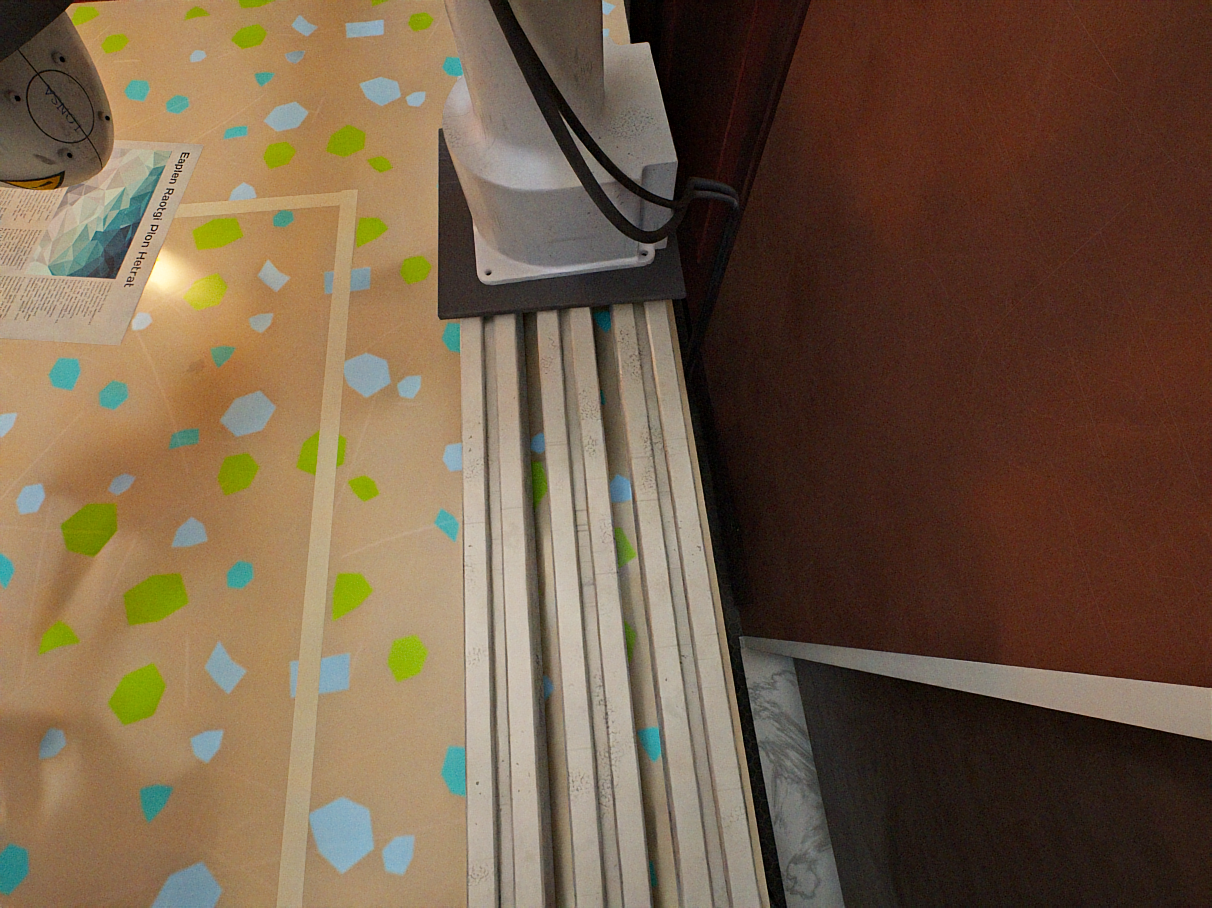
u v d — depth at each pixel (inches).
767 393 32.05
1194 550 9.69
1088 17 10.53
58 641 13.21
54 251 16.98
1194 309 9.27
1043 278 12.20
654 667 11.69
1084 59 10.70
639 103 12.59
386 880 11.62
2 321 16.14
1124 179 10.19
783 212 26.62
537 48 9.69
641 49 13.18
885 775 30.15
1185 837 13.97
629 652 13.13
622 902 10.23
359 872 11.67
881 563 20.88
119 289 16.51
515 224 12.91
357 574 13.74
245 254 16.97
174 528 14.13
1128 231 10.22
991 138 13.23
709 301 20.04
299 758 12.38
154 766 12.33
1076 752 17.08
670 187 12.73
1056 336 12.03
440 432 15.01
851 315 21.06
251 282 16.63
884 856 31.40
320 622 13.35
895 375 18.50
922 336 16.79
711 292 19.58
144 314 16.25
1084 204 11.04
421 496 14.41
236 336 16.00
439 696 12.81
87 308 16.29
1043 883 19.12
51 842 11.85
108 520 14.20
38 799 12.12
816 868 39.51
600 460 13.07
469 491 12.82
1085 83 10.73
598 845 10.49
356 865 11.71
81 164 8.16
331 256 16.94
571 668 11.54
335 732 12.56
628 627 13.32
